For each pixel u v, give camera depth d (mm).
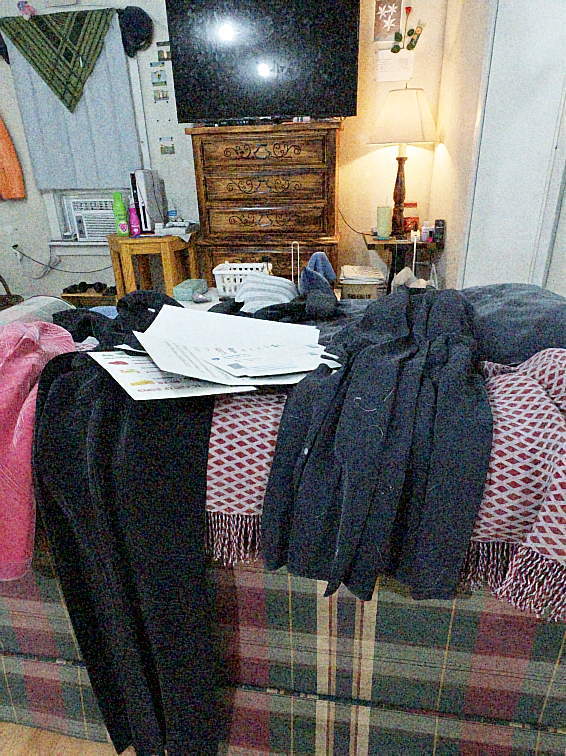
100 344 821
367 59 3067
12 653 989
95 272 3950
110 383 742
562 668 777
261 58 2924
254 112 3047
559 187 1428
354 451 628
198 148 3018
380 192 3373
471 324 892
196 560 726
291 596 805
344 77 2917
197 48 2940
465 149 2474
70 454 732
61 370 834
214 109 3065
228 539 733
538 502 644
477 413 673
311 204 3041
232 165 3013
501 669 799
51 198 3736
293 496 680
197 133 2955
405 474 628
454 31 2715
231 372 728
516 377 719
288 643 854
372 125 3212
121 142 3398
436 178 3136
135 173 3197
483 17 2202
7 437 747
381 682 857
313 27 2832
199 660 806
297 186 2999
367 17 2978
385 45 3022
